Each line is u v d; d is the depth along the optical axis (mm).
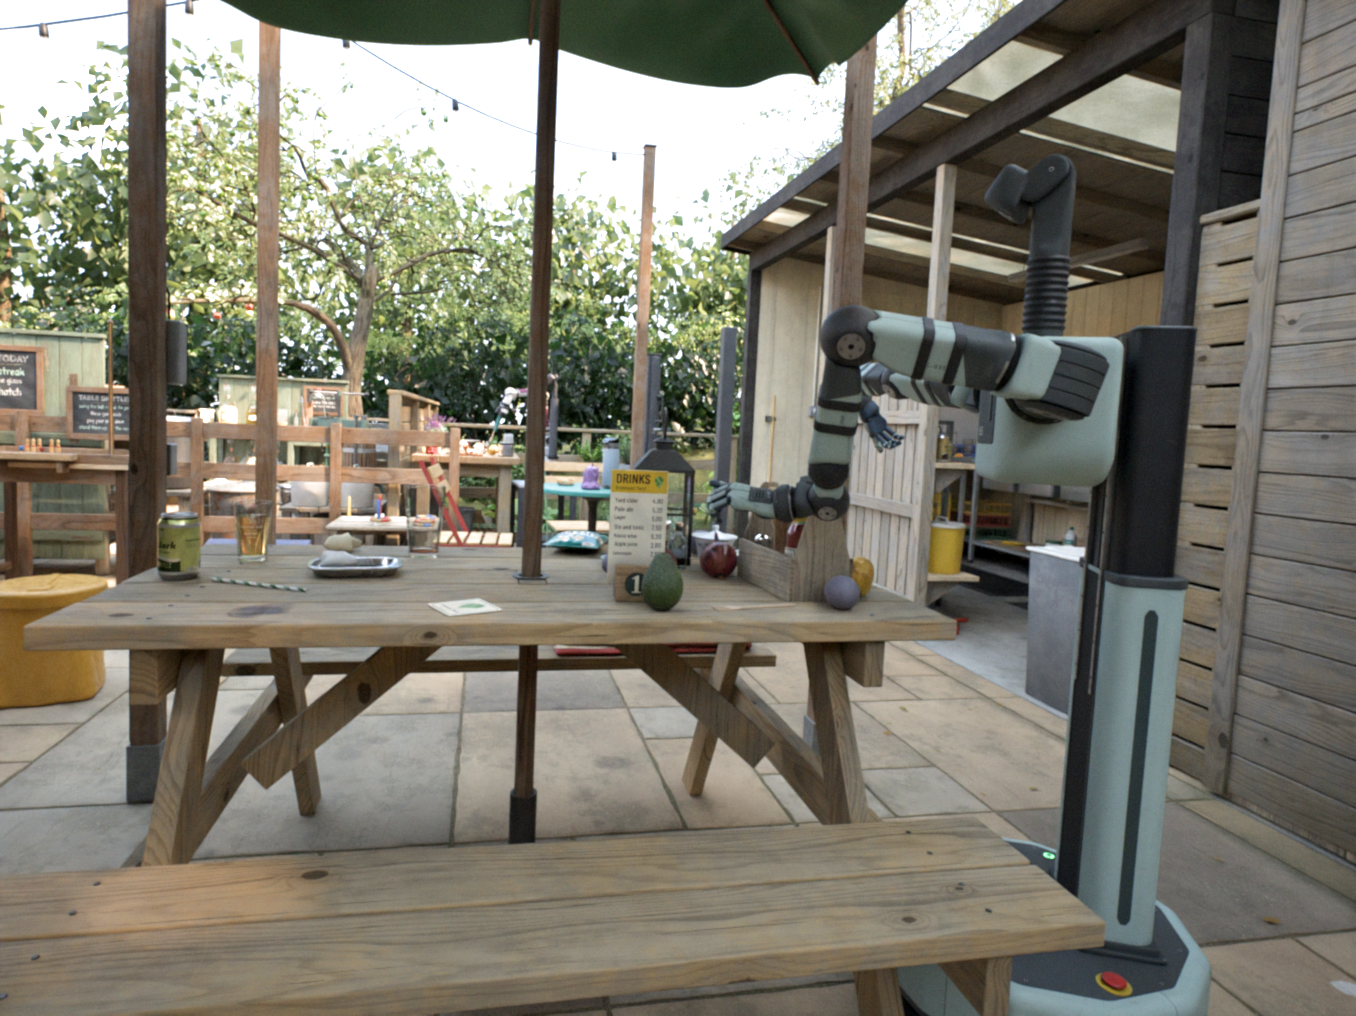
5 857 1820
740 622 1275
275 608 1223
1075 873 1333
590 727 2755
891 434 2090
